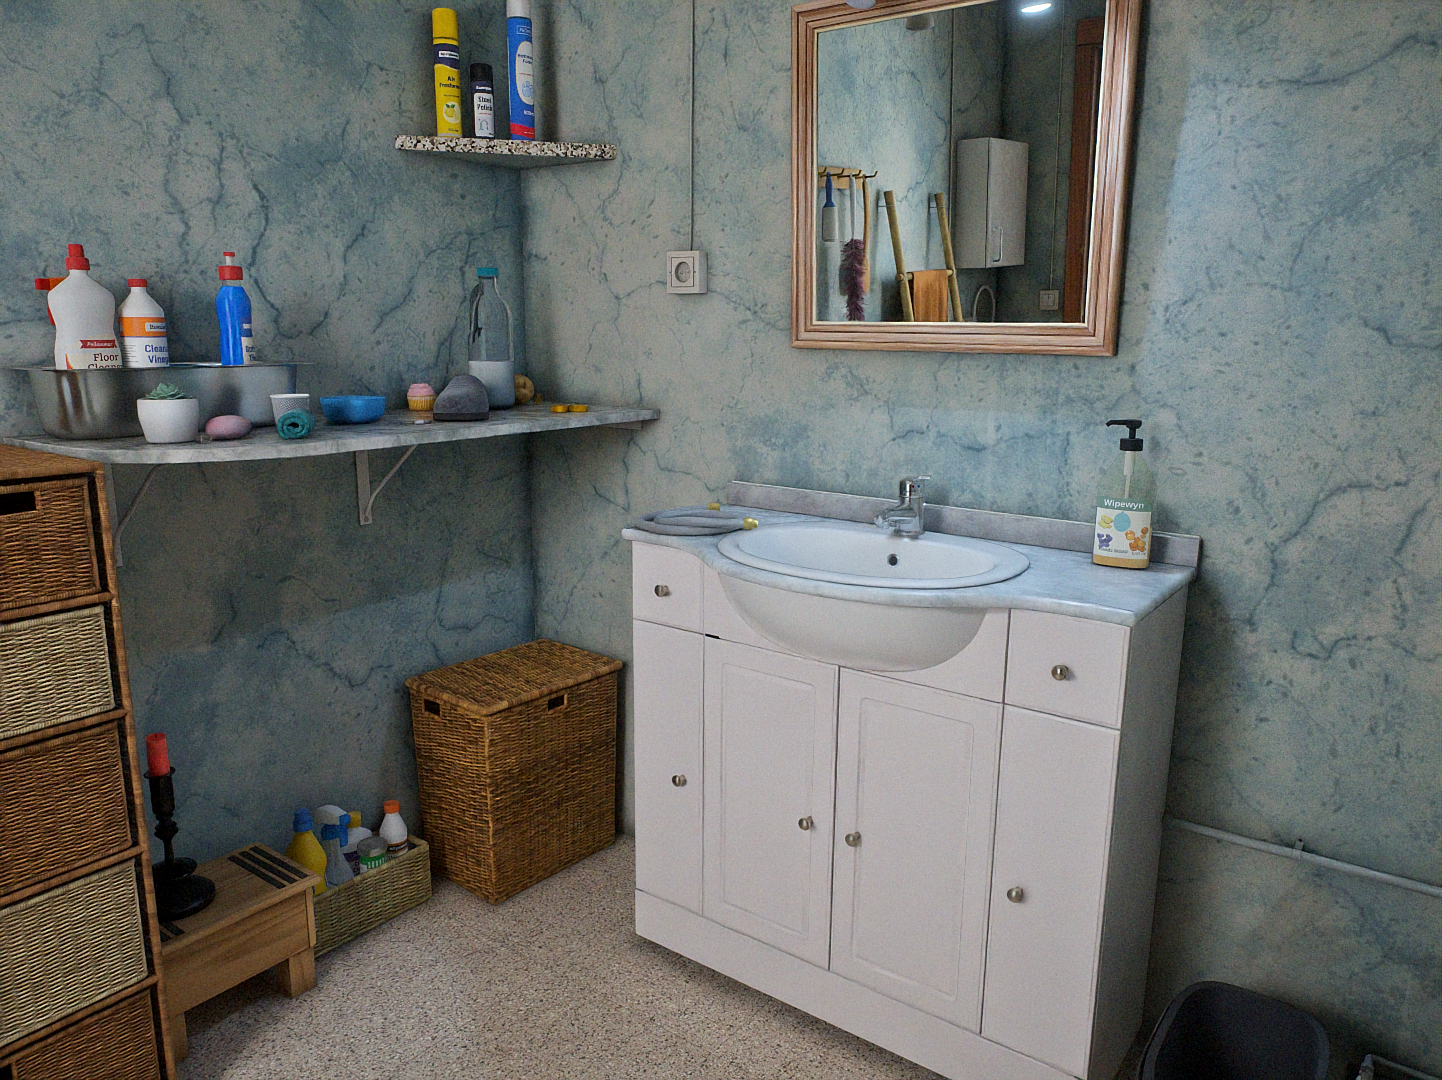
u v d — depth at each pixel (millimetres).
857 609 1519
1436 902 1529
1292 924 1654
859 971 1765
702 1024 1857
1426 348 1425
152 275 1771
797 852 1803
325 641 2137
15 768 1378
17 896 1395
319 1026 1842
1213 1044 1554
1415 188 1403
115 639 1457
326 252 2024
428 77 2157
